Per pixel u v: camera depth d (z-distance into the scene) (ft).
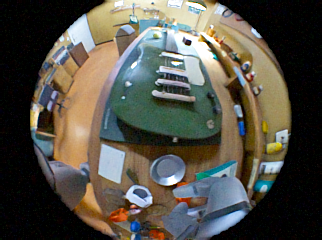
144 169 0.591
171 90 0.630
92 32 2.988
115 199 0.371
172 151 0.666
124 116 0.524
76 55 2.718
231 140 0.781
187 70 0.728
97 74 4.084
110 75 0.798
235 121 0.877
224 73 1.201
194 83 0.684
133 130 0.646
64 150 2.293
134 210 0.355
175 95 0.572
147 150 0.642
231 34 0.578
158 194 0.528
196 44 1.471
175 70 0.650
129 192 0.403
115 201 0.362
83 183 0.475
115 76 0.801
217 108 0.604
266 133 0.370
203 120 0.597
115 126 0.632
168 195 0.532
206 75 0.985
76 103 3.314
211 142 0.708
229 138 0.784
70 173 0.341
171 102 0.599
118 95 0.559
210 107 0.645
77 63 3.471
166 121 0.554
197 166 0.650
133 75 0.629
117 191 0.451
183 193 0.272
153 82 0.630
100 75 4.084
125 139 0.616
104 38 4.887
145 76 0.639
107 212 0.309
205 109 0.629
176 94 0.588
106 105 0.668
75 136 2.819
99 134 0.588
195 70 0.753
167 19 1.165
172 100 0.583
